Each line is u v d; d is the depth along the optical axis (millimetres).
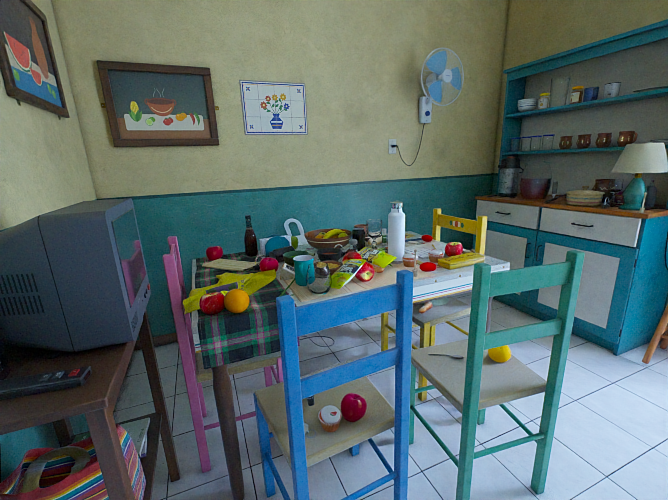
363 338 2325
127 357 871
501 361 1237
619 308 1951
